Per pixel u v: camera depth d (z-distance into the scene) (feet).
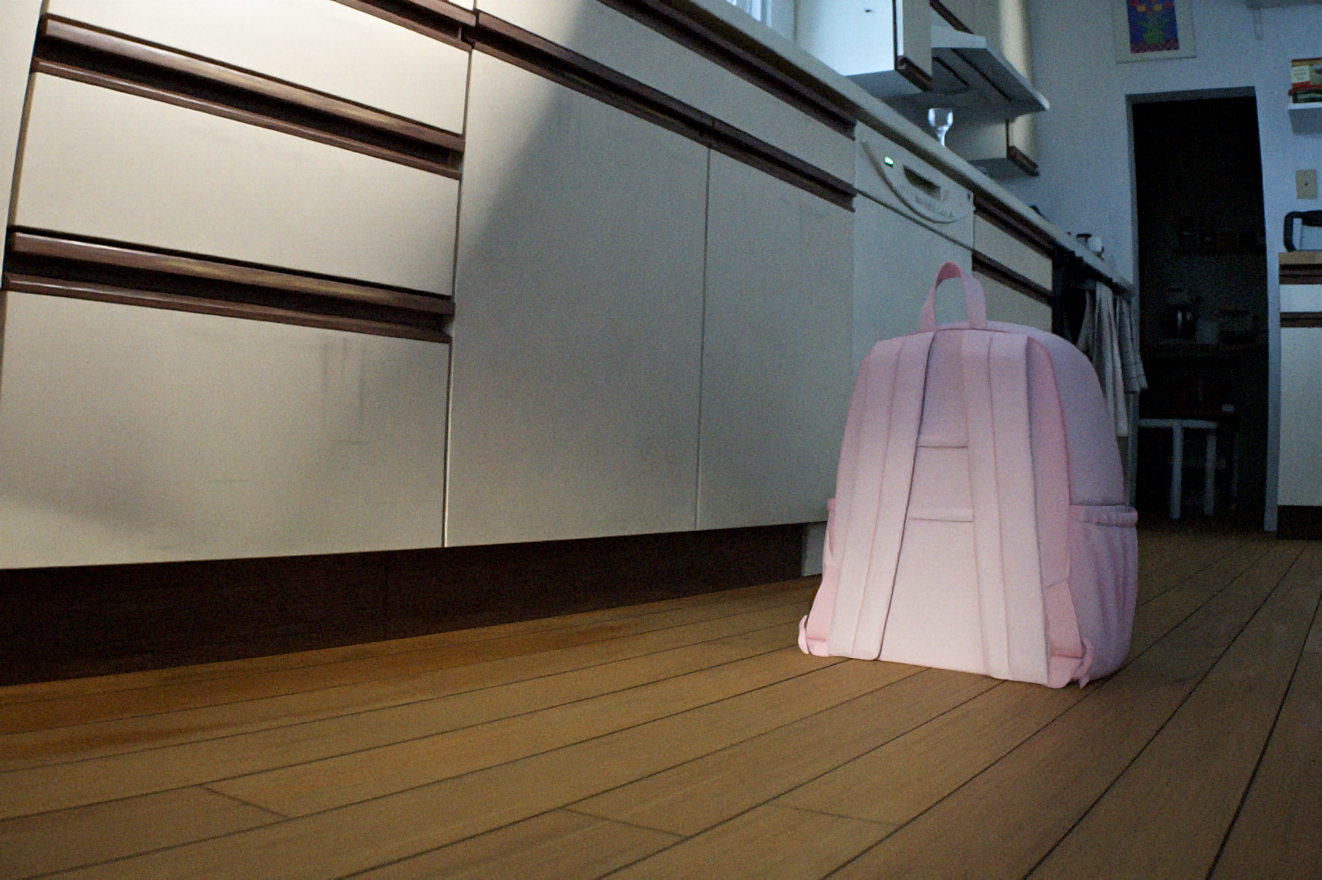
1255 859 1.671
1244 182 18.295
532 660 3.581
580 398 4.263
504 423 3.924
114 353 2.706
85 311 2.632
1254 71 11.669
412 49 3.496
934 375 3.597
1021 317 8.815
